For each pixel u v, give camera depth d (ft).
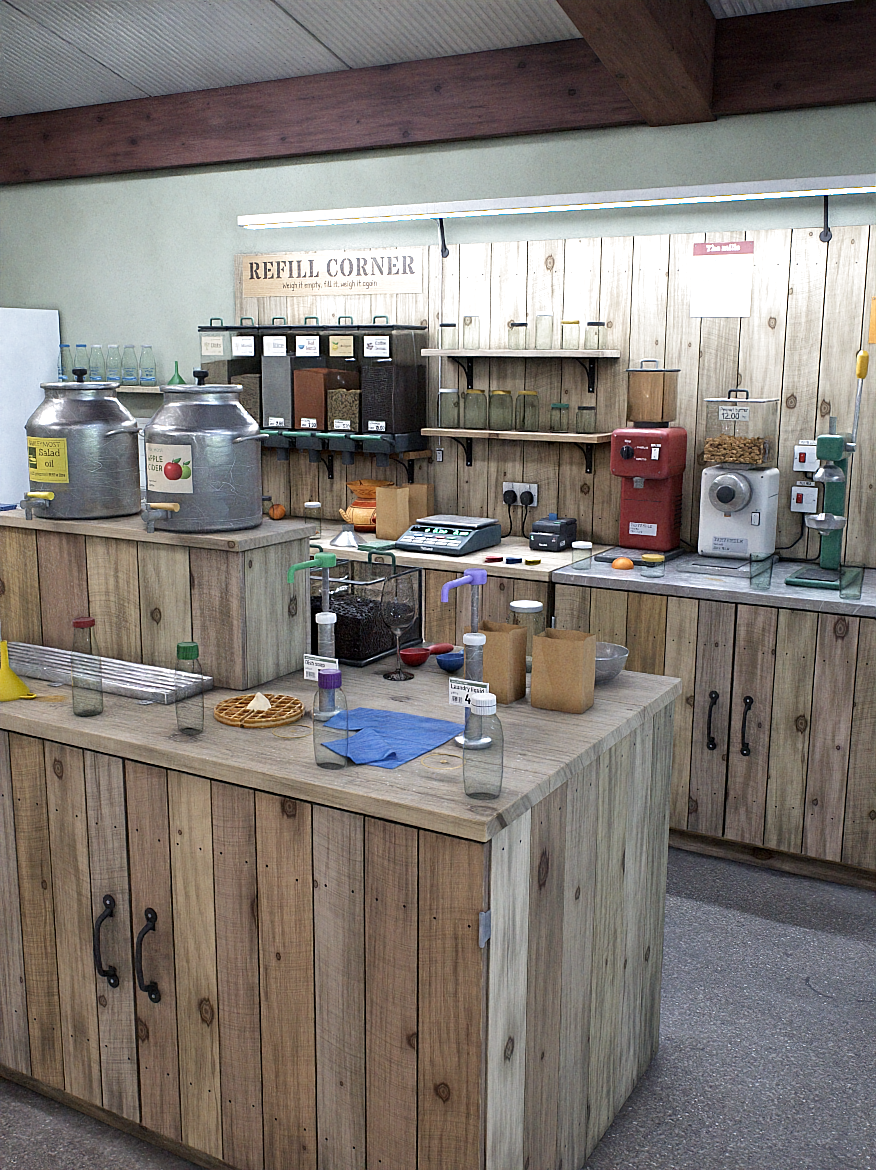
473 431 14.362
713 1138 7.958
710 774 12.118
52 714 7.503
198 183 16.724
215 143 16.179
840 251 12.518
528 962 6.519
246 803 6.644
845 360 12.675
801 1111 8.250
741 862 12.313
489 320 14.714
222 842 6.789
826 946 10.567
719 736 12.000
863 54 11.951
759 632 11.611
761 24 12.392
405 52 14.293
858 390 11.777
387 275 15.330
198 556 8.033
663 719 8.204
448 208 13.740
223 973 6.964
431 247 14.952
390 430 14.682
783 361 13.005
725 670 11.852
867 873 11.673
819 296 12.696
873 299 12.423
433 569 13.445
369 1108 6.560
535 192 14.206
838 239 12.508
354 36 14.063
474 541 13.735
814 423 12.943
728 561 12.746
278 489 16.816
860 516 12.864
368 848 6.256
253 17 13.929
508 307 14.550
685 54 11.901
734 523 12.858
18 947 7.905
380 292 15.425
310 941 6.574
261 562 8.074
